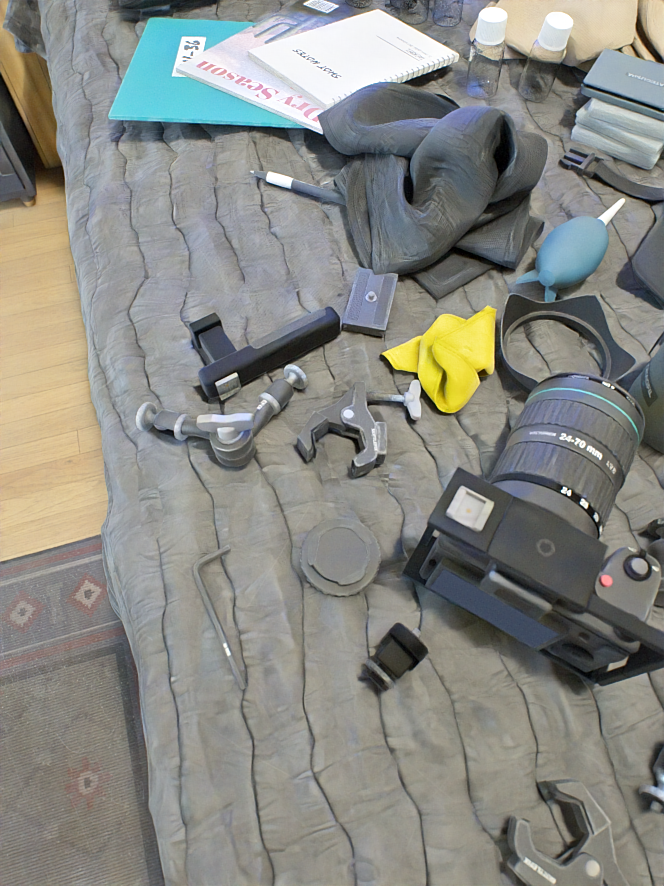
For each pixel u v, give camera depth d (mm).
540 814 383
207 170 646
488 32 656
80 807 899
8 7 928
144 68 703
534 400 450
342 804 386
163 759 412
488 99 730
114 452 517
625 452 418
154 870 862
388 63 708
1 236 1456
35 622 1026
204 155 649
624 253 607
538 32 722
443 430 512
